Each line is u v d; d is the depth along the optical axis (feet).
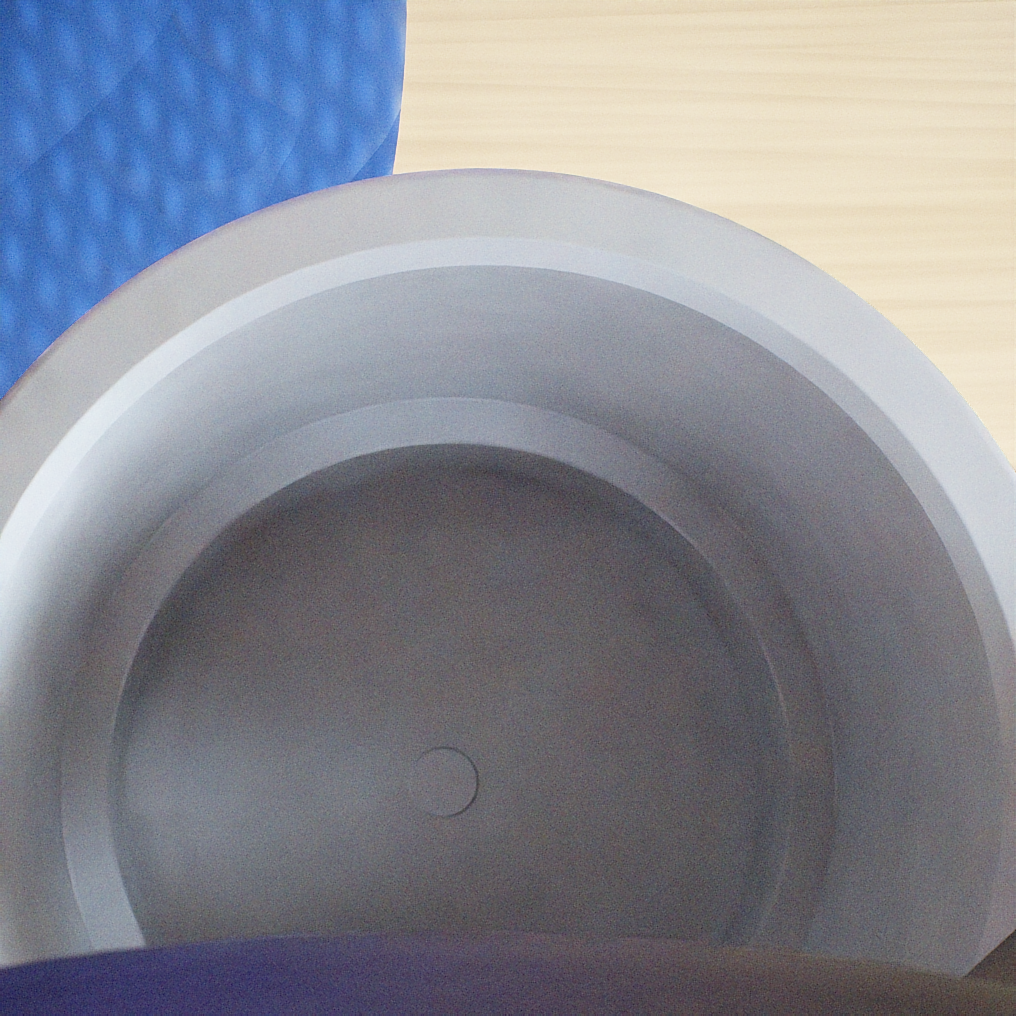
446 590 0.659
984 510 0.454
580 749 0.657
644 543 0.655
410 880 0.649
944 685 0.492
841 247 1.155
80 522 0.492
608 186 0.457
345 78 0.996
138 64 0.963
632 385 0.548
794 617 0.609
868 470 0.477
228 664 0.653
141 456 0.502
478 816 0.652
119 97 0.971
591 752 0.657
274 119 1.000
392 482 0.656
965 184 1.151
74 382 0.445
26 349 1.046
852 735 0.584
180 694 0.650
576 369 0.552
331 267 0.452
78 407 0.444
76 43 0.949
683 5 1.028
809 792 0.604
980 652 0.461
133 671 0.606
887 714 0.545
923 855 0.510
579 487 0.637
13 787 0.504
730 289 0.456
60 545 0.484
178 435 0.516
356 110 1.009
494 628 0.659
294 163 1.018
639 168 1.084
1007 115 1.128
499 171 0.456
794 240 1.143
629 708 0.659
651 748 0.658
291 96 0.995
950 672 0.485
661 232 0.457
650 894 0.653
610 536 0.660
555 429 0.610
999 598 0.453
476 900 0.650
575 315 0.497
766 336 0.459
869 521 0.500
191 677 0.651
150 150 0.993
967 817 0.478
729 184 1.106
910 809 0.526
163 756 0.648
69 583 0.521
